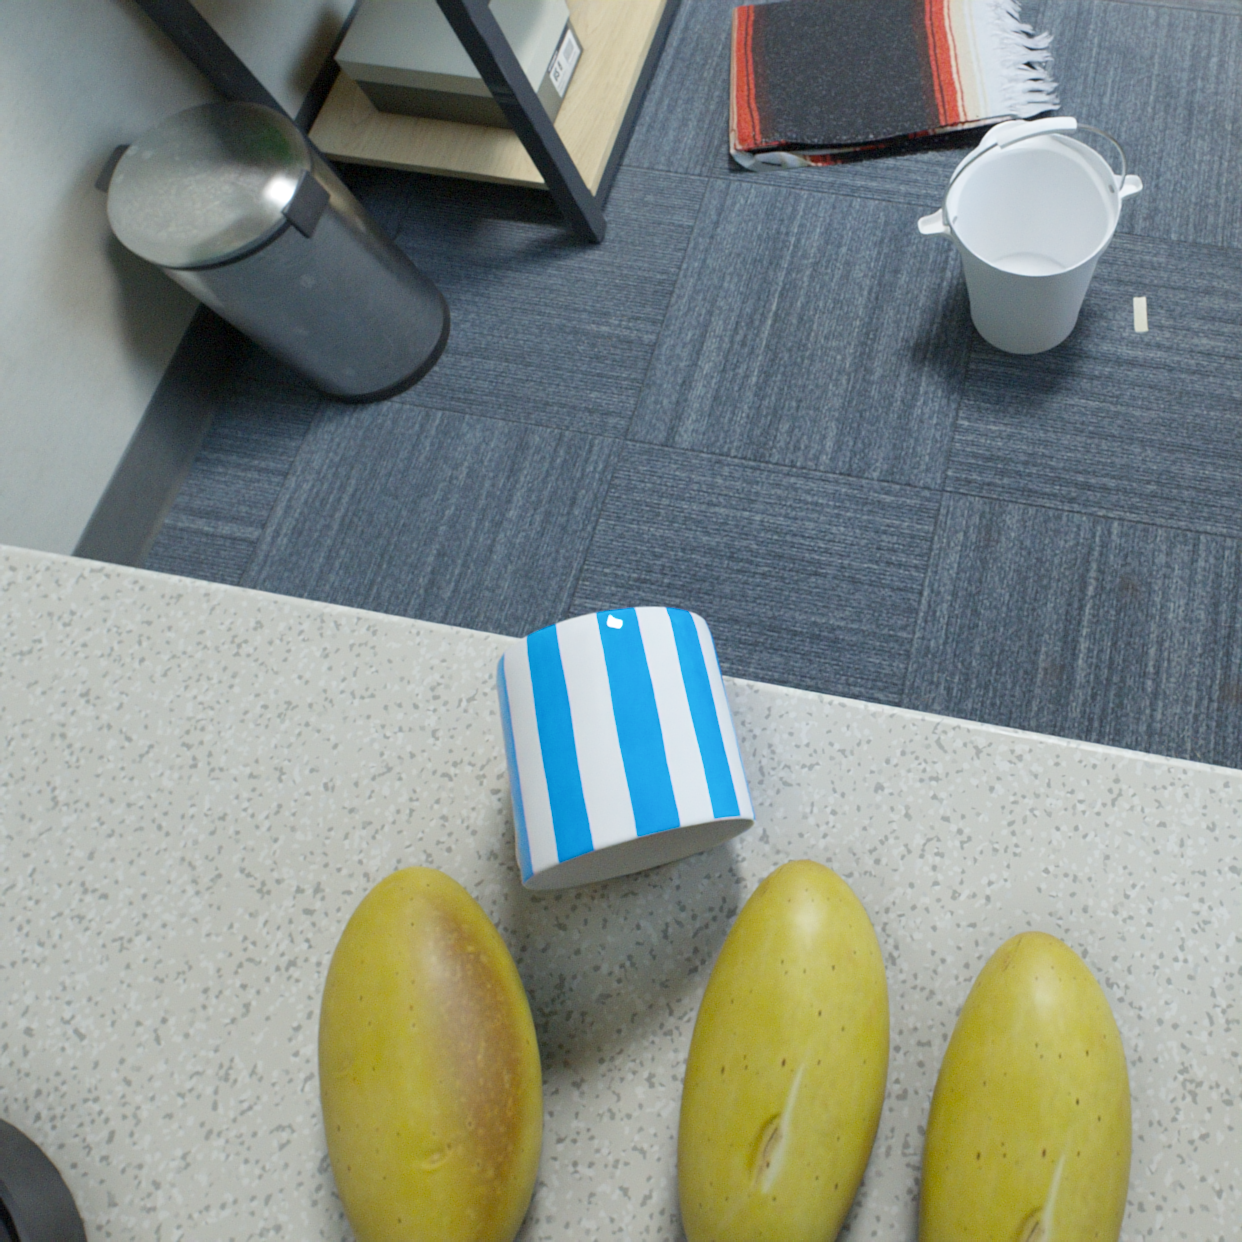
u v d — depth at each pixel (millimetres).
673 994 367
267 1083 360
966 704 1316
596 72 1597
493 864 385
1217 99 1656
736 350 1514
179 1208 347
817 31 1654
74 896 385
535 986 369
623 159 1647
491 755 399
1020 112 1590
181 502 1451
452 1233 297
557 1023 365
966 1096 309
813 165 1628
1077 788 388
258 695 411
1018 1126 299
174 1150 354
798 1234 298
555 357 1519
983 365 1493
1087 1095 305
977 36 1642
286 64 1533
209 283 1207
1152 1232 337
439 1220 296
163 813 395
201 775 400
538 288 1564
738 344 1518
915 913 374
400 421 1488
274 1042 365
